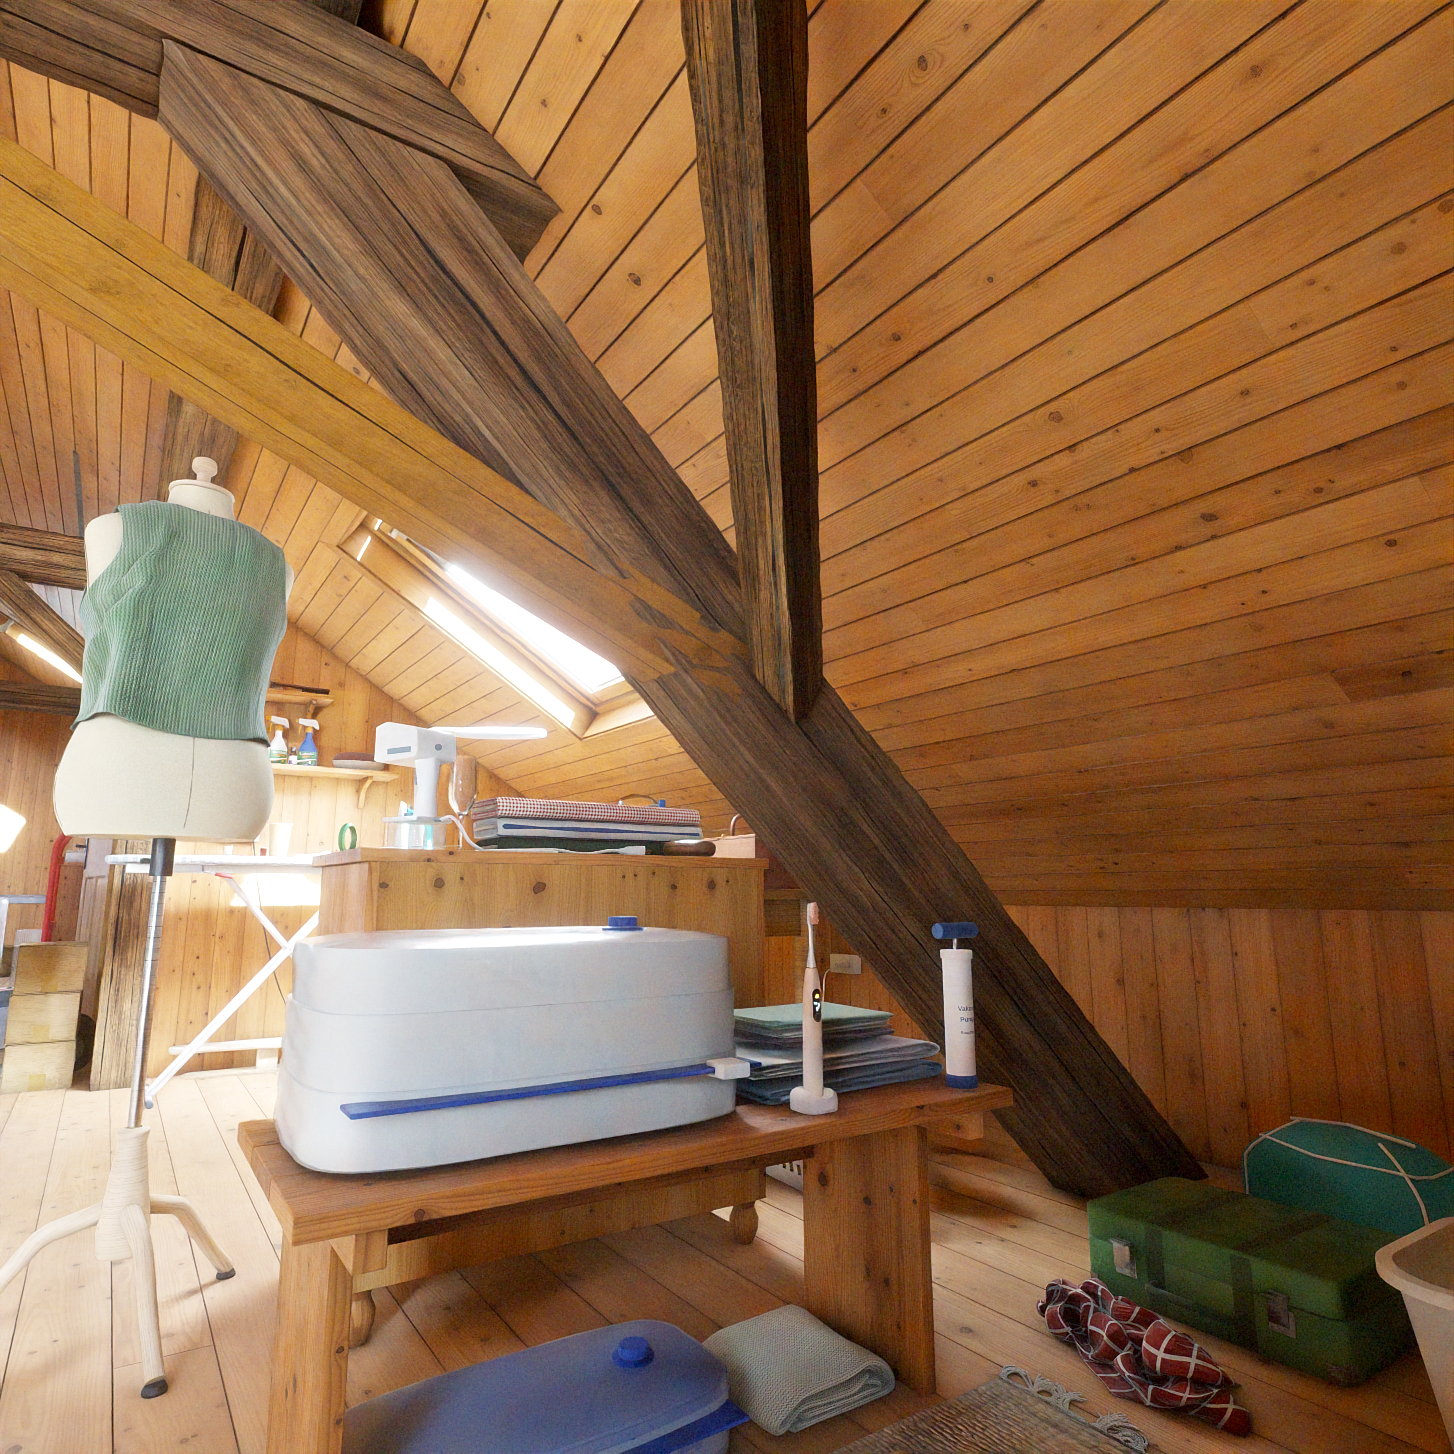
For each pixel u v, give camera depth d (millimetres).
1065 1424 1263
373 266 1451
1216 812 2209
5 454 4119
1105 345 1406
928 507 1841
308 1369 965
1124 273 1309
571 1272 1782
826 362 1669
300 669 4181
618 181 1564
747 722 1750
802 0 1063
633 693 3441
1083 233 1291
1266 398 1360
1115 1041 2767
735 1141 1082
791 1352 1378
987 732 2376
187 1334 1530
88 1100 3253
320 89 1437
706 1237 1964
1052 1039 2113
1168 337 1357
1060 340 1433
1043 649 2023
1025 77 1172
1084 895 2842
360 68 1483
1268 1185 1925
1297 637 1684
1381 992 2207
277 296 2167
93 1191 2262
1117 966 2785
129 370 2928
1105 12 1083
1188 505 1566
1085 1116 2140
